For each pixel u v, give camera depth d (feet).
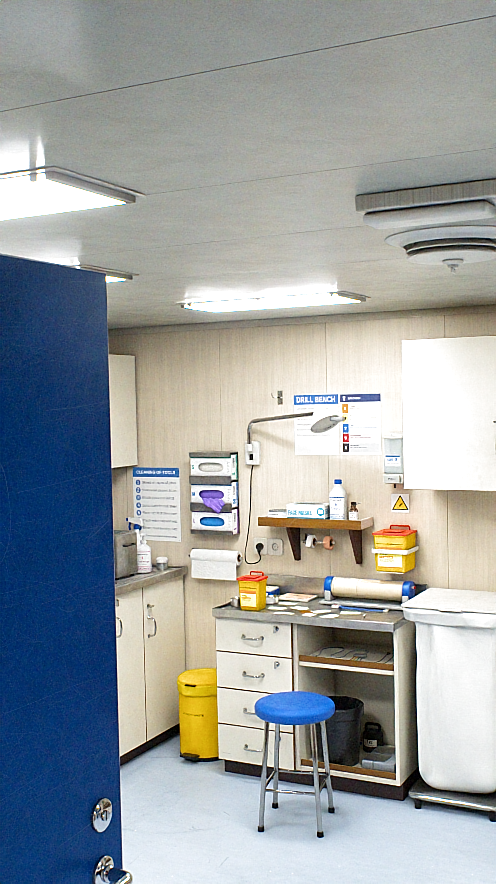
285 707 13.719
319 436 16.540
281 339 16.780
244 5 3.523
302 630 15.430
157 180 6.247
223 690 15.798
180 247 8.946
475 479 14.177
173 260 9.747
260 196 6.804
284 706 13.765
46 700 5.021
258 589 15.578
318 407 15.327
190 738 16.577
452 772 14.352
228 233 8.263
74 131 5.090
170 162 5.789
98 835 5.407
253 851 13.200
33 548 4.935
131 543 17.084
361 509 16.270
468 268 10.854
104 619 5.461
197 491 17.352
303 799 14.885
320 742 15.307
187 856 13.097
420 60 4.138
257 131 5.168
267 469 17.005
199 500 17.342
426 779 14.608
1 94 4.462
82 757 5.283
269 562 17.066
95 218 7.469
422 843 13.324
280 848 13.271
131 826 14.068
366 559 16.269
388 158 5.811
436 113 4.914
